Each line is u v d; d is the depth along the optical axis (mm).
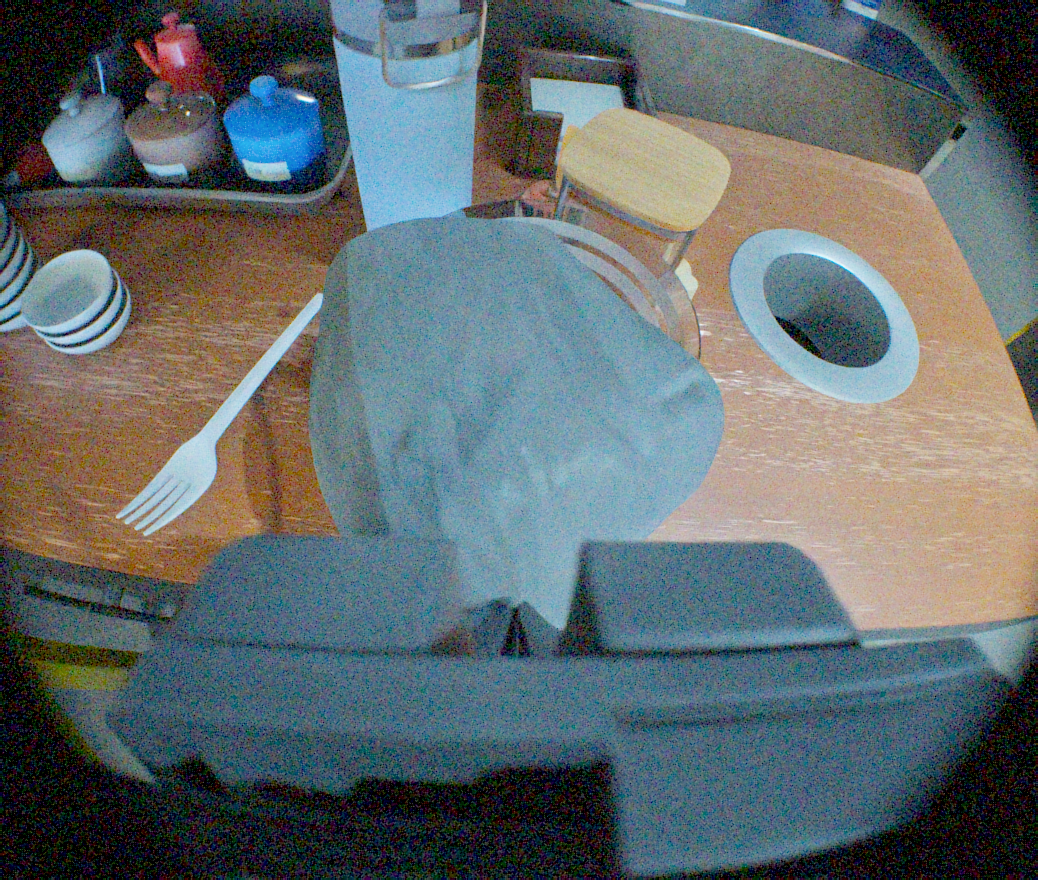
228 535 308
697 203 258
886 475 389
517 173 493
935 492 388
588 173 258
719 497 363
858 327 513
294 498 325
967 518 380
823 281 525
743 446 385
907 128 567
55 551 285
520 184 494
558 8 494
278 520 317
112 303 333
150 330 369
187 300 385
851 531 362
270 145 393
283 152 403
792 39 499
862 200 568
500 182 492
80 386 340
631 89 511
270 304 393
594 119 283
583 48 532
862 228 540
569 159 262
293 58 509
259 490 324
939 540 368
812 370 426
